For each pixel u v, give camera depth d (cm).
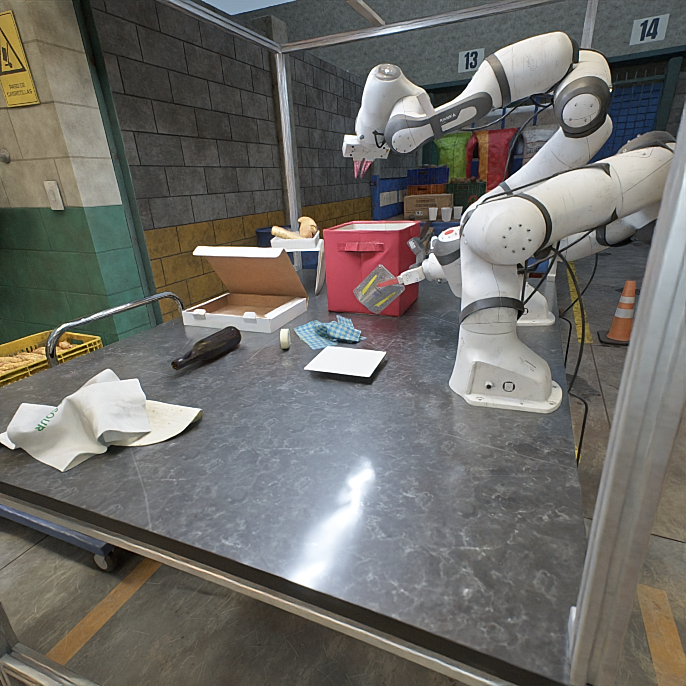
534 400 84.3
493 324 83.0
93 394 78.8
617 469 31.0
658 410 29.0
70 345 199.4
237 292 164.9
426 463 69.6
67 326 125.0
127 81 270.0
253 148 387.8
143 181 286.9
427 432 77.9
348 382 98.3
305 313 151.0
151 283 231.8
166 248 309.8
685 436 214.9
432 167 452.9
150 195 292.9
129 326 218.5
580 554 52.4
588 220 75.7
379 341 122.0
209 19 150.1
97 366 114.1
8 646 109.5
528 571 50.4
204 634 131.8
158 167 296.6
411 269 116.9
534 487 63.4
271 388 97.2
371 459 71.1
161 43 289.8
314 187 496.6
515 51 95.0
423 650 48.2
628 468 30.6
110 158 200.2
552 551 52.9
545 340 117.1
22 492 69.5
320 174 506.4
